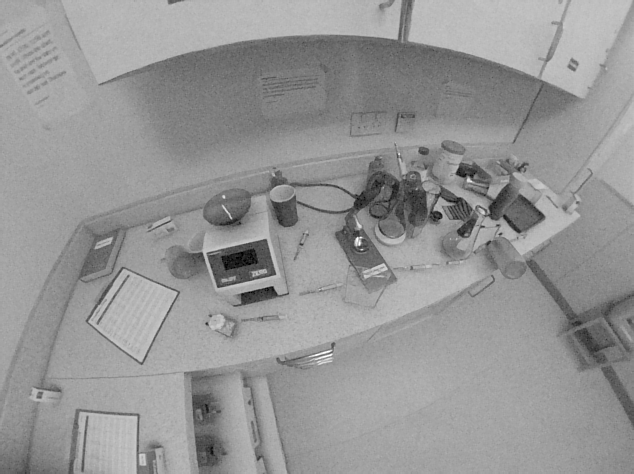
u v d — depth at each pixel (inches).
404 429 32.07
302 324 17.32
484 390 35.26
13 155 10.42
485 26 11.14
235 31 8.83
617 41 11.51
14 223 10.74
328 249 22.97
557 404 28.32
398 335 47.00
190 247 17.82
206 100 18.77
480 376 37.69
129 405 10.68
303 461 28.21
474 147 35.59
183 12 6.99
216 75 17.24
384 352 44.32
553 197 30.58
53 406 8.14
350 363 42.87
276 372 41.20
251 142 24.56
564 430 23.56
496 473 22.04
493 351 41.32
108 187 20.50
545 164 32.69
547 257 50.31
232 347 15.58
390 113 27.02
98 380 11.33
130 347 14.06
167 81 15.62
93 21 5.03
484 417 31.06
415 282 19.96
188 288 19.26
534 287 52.35
